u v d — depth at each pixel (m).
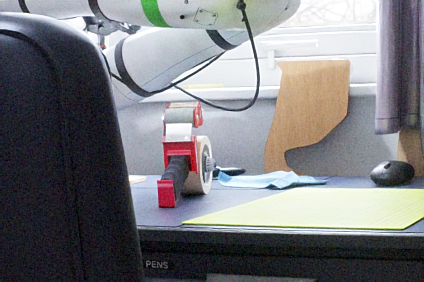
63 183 0.708
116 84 1.908
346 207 1.401
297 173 2.013
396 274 1.196
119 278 0.738
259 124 2.097
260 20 1.673
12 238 0.716
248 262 1.274
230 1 1.571
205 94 2.104
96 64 0.729
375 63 2.142
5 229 0.716
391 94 1.806
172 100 2.139
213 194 1.658
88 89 0.717
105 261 0.728
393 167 1.697
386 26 1.793
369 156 2.006
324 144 2.043
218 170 1.905
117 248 0.736
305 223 1.259
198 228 1.278
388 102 1.806
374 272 1.207
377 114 1.824
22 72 0.694
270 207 1.434
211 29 1.636
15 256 0.718
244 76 2.267
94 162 0.719
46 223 0.710
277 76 2.235
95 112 0.721
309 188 1.669
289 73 2.022
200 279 1.303
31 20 0.715
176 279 1.317
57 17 1.794
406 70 1.903
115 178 0.736
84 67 0.716
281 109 2.028
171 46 1.843
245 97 2.069
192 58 1.849
